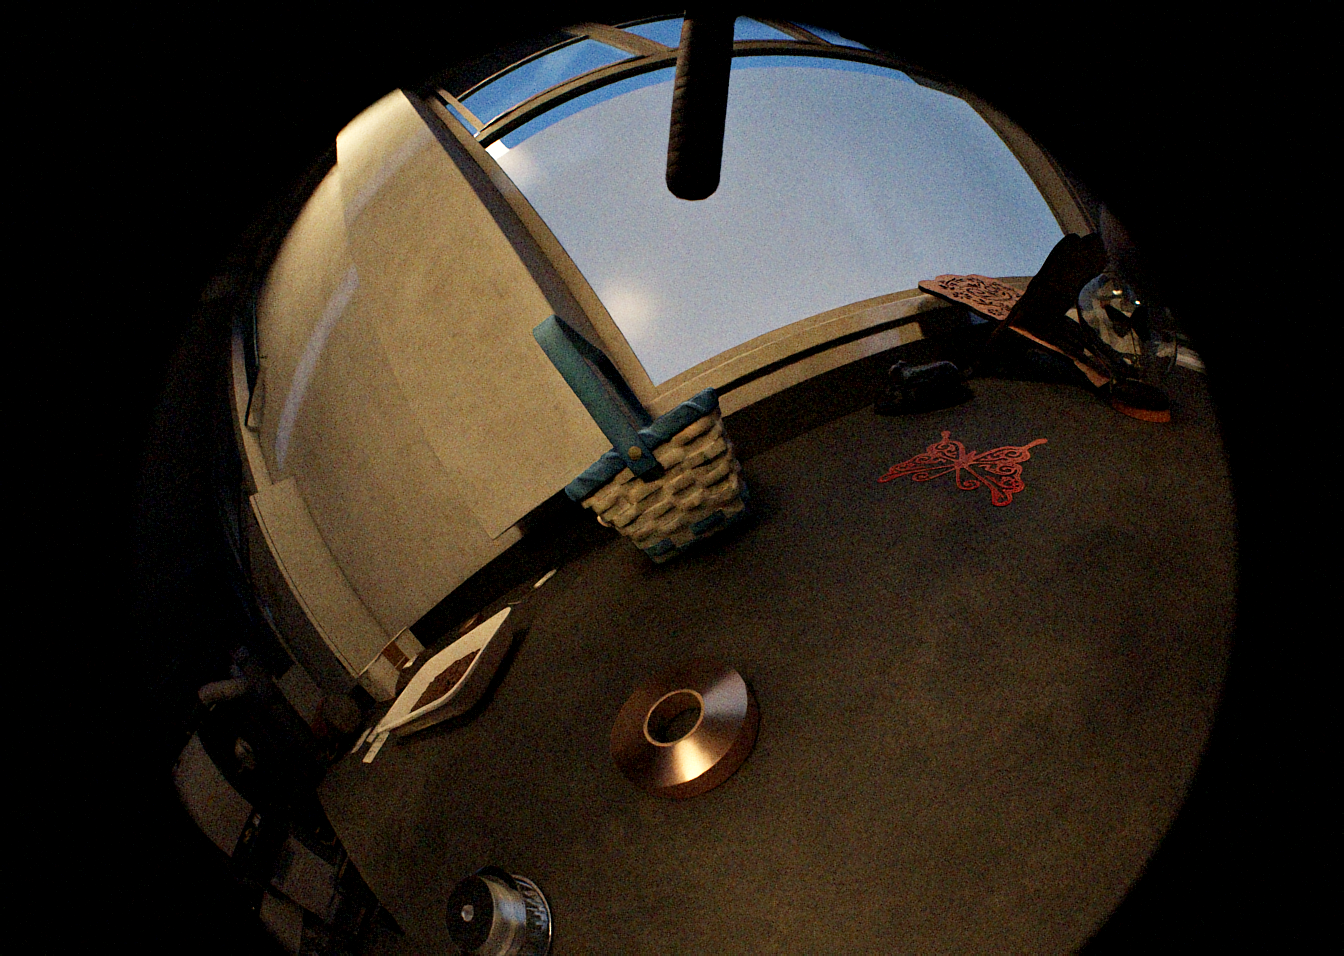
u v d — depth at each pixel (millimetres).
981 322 323
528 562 606
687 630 192
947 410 260
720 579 223
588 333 437
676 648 182
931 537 139
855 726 90
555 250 414
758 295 481
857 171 255
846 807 68
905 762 69
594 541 570
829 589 155
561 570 518
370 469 528
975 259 309
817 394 438
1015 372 243
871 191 285
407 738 265
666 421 211
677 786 92
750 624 167
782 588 178
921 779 61
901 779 65
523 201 328
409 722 235
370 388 431
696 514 260
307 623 530
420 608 722
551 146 239
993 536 110
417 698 330
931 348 367
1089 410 97
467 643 359
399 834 119
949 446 197
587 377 186
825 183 301
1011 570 90
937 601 108
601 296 491
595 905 66
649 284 479
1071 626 54
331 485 543
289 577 470
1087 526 66
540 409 378
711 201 367
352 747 371
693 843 80
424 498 566
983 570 102
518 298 298
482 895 57
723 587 212
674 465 233
